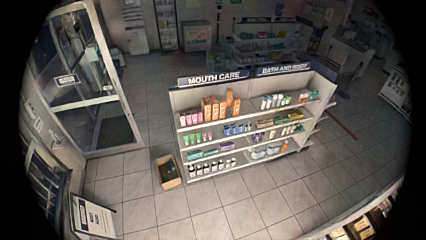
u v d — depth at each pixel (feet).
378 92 13.980
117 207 6.632
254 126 6.853
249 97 6.673
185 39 17.014
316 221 6.432
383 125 10.740
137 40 16.396
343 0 14.927
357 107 12.132
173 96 5.581
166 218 6.467
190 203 6.951
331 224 5.942
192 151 6.842
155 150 8.839
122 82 13.559
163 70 15.128
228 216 6.618
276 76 6.443
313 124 7.520
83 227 4.319
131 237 5.856
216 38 19.635
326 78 6.382
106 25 15.475
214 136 6.403
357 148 9.235
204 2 17.057
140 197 7.020
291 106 6.507
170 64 16.018
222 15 18.529
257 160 8.014
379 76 16.492
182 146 6.021
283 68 6.295
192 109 6.151
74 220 4.121
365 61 14.523
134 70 15.054
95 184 7.280
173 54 17.728
